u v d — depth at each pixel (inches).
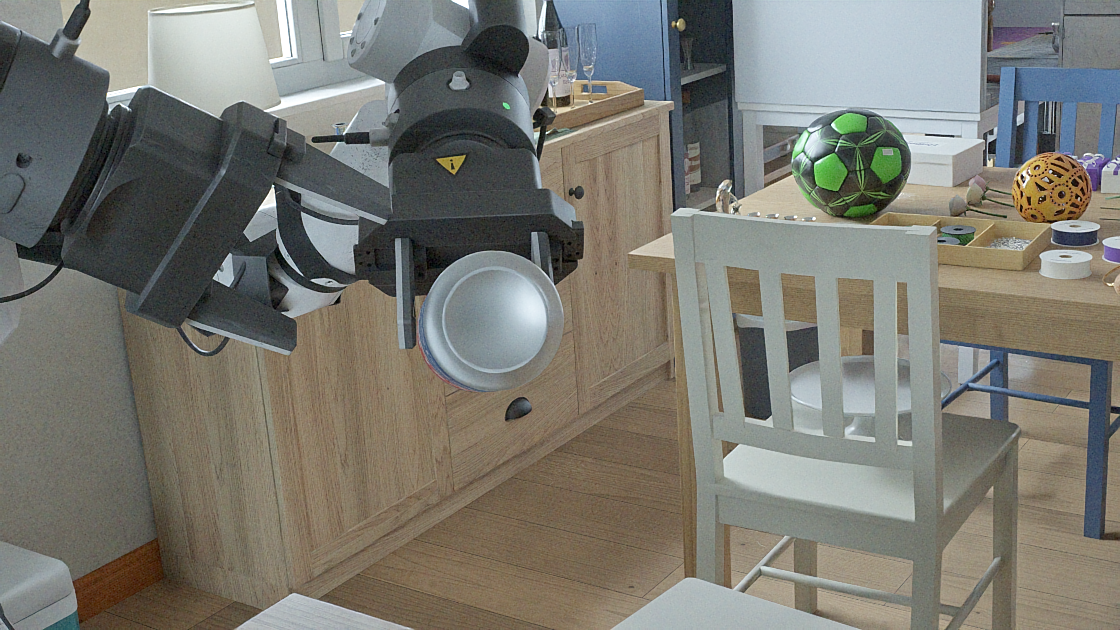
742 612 50.50
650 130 153.49
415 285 31.81
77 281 115.48
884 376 84.12
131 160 24.98
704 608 50.95
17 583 96.64
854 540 89.85
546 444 146.15
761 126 162.28
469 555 126.04
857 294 95.57
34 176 24.15
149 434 120.91
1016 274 93.56
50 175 24.23
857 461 87.33
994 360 140.12
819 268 83.12
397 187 31.54
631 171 151.85
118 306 119.15
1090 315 87.21
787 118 158.66
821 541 91.14
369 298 119.83
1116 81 128.16
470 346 25.62
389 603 118.67
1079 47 159.42
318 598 120.28
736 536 126.14
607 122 146.07
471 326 25.70
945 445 97.11
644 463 142.65
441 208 30.84
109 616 119.59
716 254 86.87
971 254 95.61
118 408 120.36
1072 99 131.03
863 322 98.95
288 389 112.69
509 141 33.23
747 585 101.03
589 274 147.39
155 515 123.69
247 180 25.48
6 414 111.39
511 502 135.97
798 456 97.01
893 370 83.64
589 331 148.63
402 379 124.59
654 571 120.97
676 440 147.71
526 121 33.67
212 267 26.54
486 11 34.27
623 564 122.54
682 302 89.51
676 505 132.96
